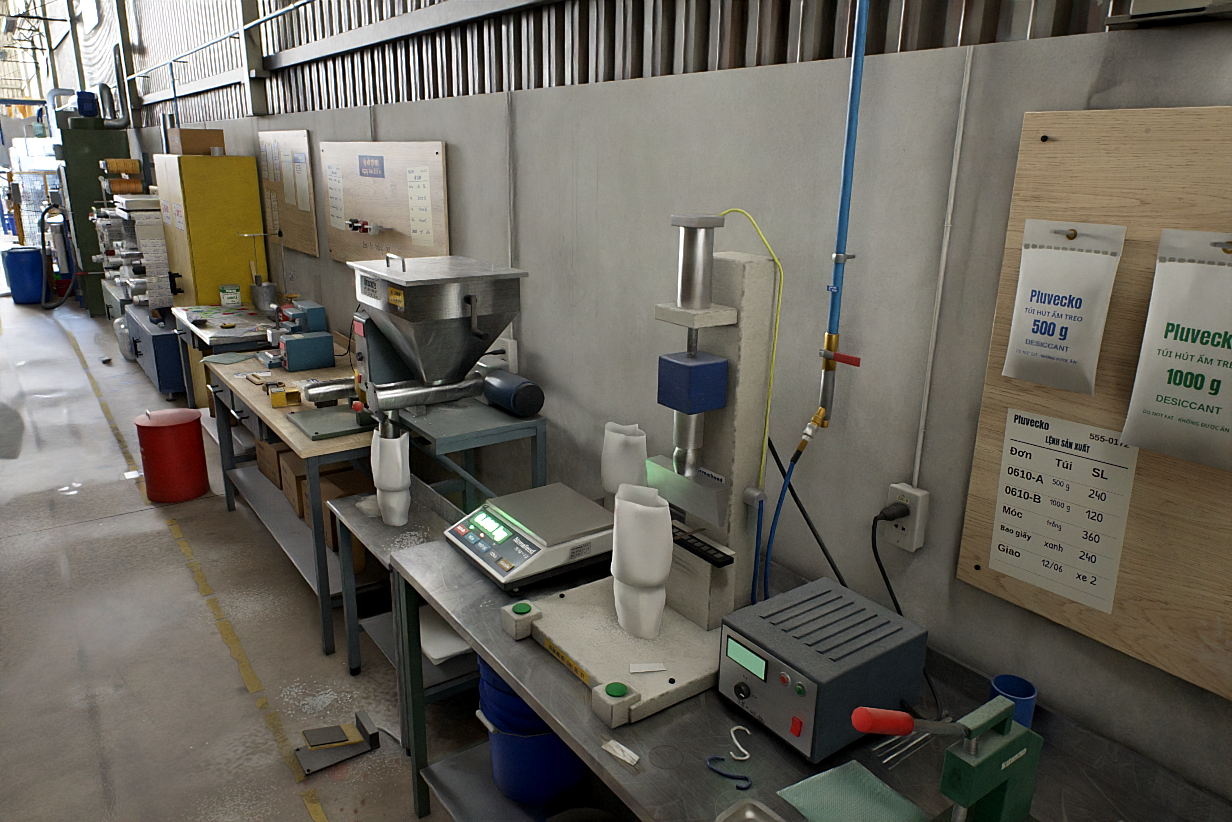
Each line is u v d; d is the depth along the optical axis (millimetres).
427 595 1947
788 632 1482
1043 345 1326
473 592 1941
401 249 3505
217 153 5158
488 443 2466
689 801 1324
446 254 3163
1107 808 1323
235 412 3553
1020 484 1442
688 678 1576
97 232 8280
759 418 1704
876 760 1420
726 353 1656
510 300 2454
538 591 1950
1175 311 1165
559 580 2002
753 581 1764
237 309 5016
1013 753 1182
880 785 1360
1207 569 1228
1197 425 1160
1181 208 1183
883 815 1297
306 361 3852
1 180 27760
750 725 1503
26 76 23623
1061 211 1316
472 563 2032
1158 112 1187
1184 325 1157
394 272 2390
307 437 2967
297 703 2814
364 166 3697
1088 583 1373
